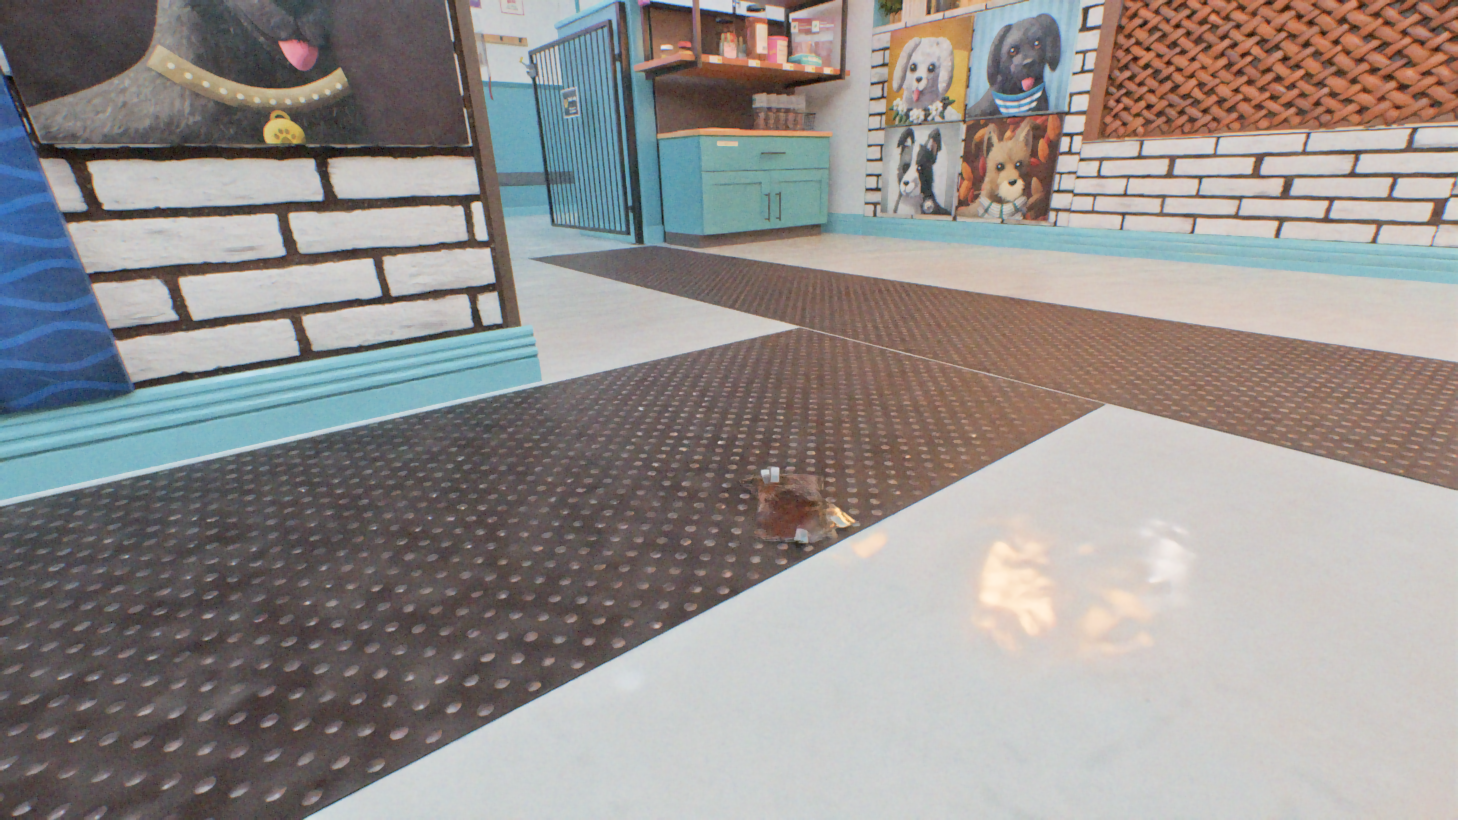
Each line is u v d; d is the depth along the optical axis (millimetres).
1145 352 1350
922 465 869
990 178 3066
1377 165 2049
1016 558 664
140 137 809
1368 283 2018
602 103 3463
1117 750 446
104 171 814
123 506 814
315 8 878
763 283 2276
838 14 3552
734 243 3471
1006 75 2884
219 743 466
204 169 872
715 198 3263
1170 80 2430
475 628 578
